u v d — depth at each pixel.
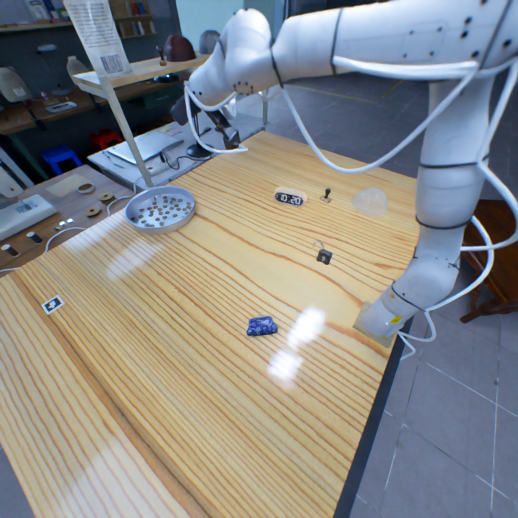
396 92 4.978
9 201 1.253
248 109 4.278
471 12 0.238
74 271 0.874
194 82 0.454
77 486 0.502
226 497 0.493
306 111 4.223
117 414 0.586
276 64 0.335
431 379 1.375
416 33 0.263
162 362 0.667
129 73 1.026
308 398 0.610
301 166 1.379
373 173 1.332
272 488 0.502
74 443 0.549
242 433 0.562
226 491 0.498
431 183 0.374
